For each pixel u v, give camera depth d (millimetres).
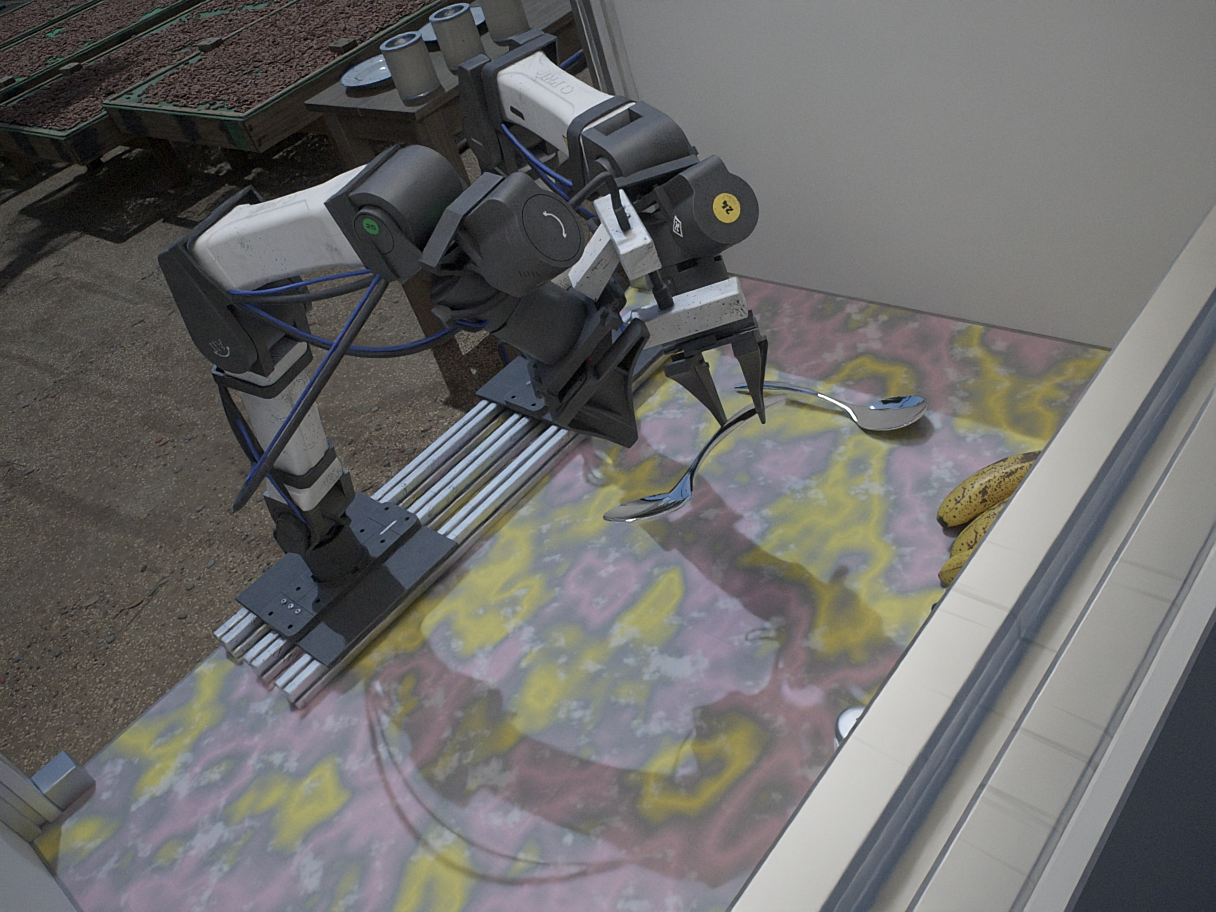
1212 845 323
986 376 1174
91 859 991
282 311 877
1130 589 196
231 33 4665
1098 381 242
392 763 982
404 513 1195
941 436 1119
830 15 1114
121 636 2386
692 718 929
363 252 702
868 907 173
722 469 1174
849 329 1312
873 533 1039
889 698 192
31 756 2164
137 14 5968
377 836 924
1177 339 245
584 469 1241
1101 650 188
